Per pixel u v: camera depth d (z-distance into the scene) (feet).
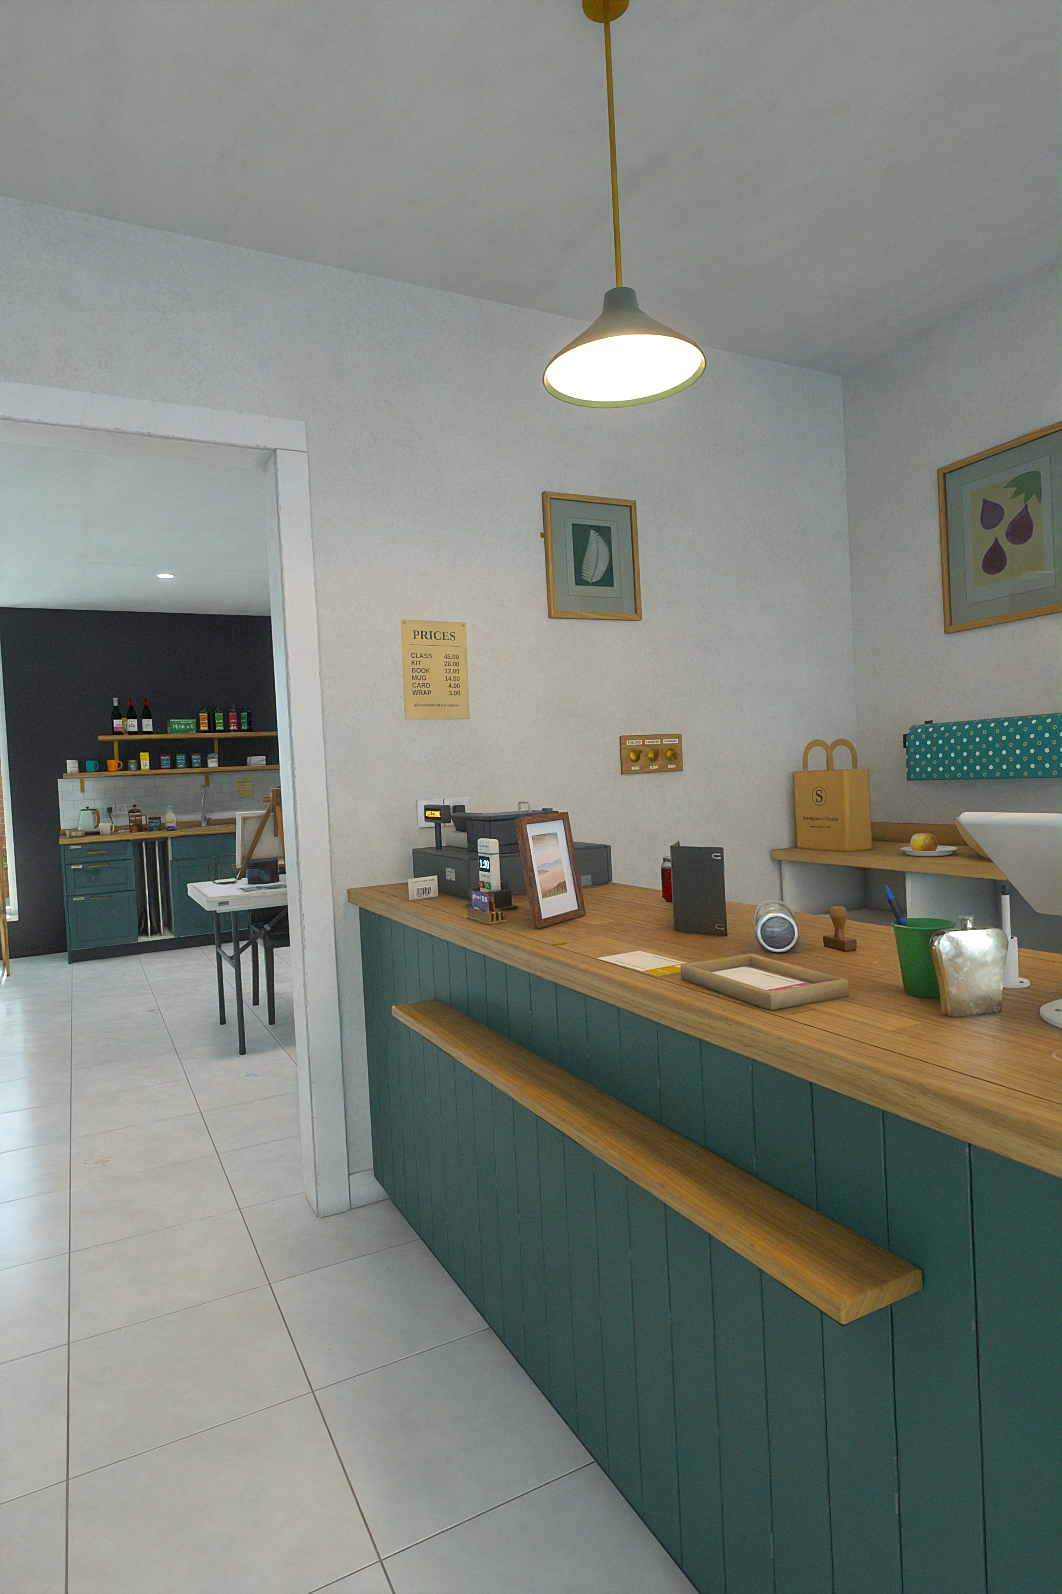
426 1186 7.116
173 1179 9.184
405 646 8.625
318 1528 4.791
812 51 6.065
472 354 8.953
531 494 9.254
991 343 9.451
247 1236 7.942
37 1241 8.045
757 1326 3.590
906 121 6.783
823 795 10.244
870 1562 3.120
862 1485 3.133
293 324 8.145
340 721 8.341
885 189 7.587
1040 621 9.149
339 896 8.336
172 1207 8.568
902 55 6.140
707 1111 3.803
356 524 8.411
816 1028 3.305
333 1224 8.080
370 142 6.716
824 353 10.608
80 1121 10.953
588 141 6.824
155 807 23.861
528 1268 5.494
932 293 9.347
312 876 8.163
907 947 3.652
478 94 6.297
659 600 9.986
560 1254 5.100
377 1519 4.831
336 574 8.325
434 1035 5.720
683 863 5.318
